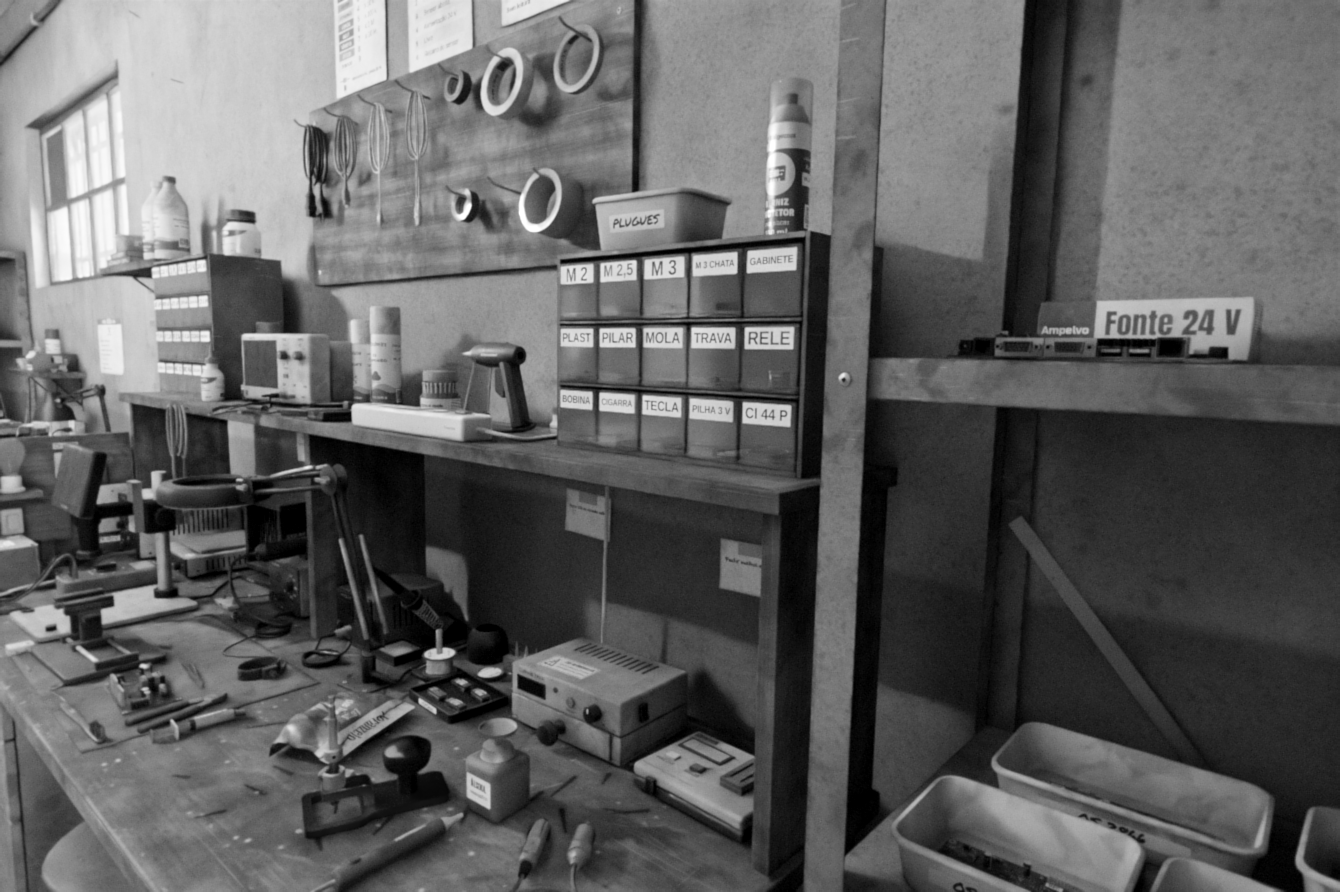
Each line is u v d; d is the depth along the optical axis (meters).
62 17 3.142
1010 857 0.675
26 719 1.123
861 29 0.547
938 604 0.970
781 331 0.821
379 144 1.616
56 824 1.618
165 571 1.623
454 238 1.533
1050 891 0.625
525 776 0.917
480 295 1.519
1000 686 0.918
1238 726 0.780
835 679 0.601
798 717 0.826
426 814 0.911
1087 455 0.849
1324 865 0.672
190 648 1.388
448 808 0.923
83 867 1.161
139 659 1.303
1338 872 0.655
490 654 1.341
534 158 1.364
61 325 3.515
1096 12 0.811
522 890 0.768
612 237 1.014
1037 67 0.841
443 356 1.615
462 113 1.486
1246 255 0.746
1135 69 0.793
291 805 0.923
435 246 1.576
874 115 0.546
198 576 1.825
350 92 1.759
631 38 1.200
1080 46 0.823
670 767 0.958
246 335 1.721
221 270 1.822
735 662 1.184
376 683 1.253
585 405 1.022
